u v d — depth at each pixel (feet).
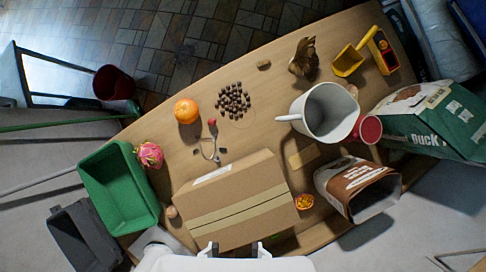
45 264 1.365
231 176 1.301
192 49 4.384
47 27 4.581
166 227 1.815
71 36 4.552
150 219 1.675
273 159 1.272
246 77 1.631
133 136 1.747
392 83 1.528
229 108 1.624
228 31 4.290
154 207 1.615
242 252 1.788
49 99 4.798
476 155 0.630
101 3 4.396
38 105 2.326
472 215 0.707
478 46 1.011
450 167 1.147
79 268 1.682
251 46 4.293
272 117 1.648
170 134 1.720
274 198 1.295
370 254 1.071
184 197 1.338
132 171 1.520
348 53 1.509
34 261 1.272
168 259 0.633
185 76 4.458
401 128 1.129
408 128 1.058
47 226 1.601
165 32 4.382
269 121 1.653
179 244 1.778
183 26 4.341
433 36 1.335
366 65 1.536
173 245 1.779
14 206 1.350
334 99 1.320
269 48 1.593
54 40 4.605
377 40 1.408
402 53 1.483
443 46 1.279
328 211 1.692
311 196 1.604
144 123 1.727
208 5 4.249
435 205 0.994
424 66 1.756
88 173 1.666
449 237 0.728
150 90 4.543
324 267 1.232
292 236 1.739
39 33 4.623
